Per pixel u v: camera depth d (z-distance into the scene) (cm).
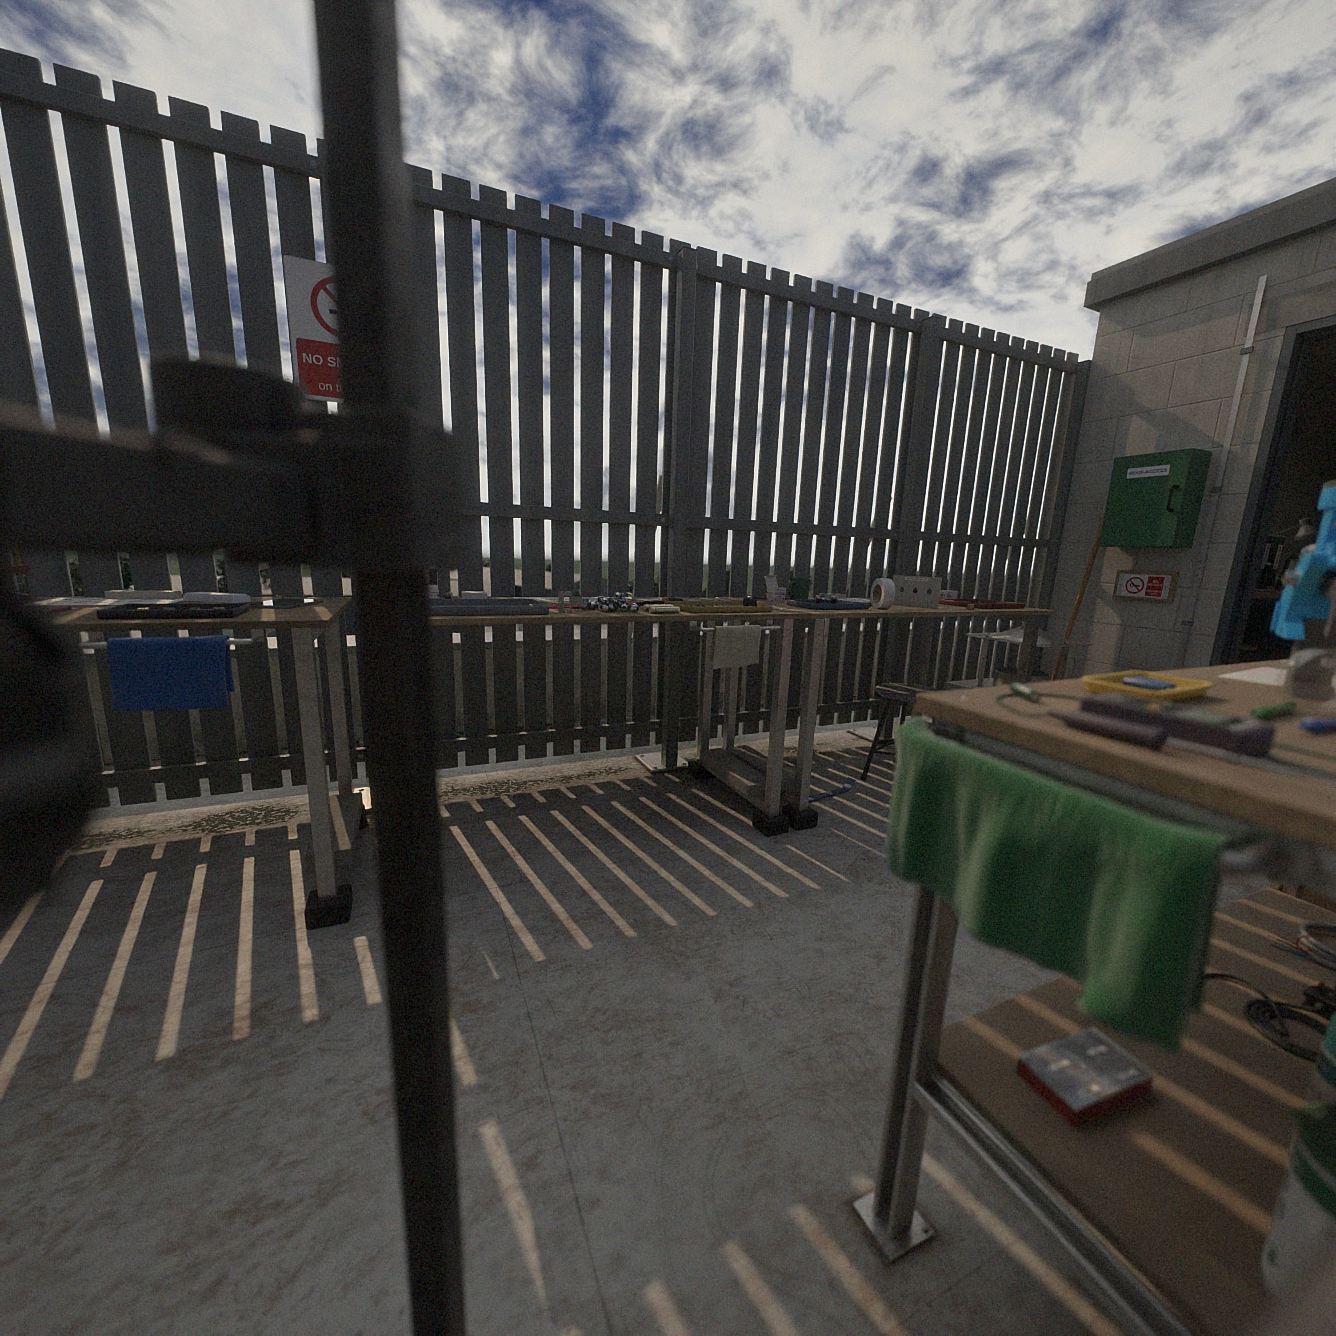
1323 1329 11.6
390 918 43.6
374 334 35.2
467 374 206.1
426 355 199.8
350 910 152.9
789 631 194.2
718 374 245.2
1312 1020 89.0
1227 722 52.0
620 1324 74.4
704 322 238.1
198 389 33.4
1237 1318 53.5
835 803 235.2
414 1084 46.5
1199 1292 55.4
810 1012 126.5
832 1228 85.9
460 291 200.2
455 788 236.6
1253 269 262.2
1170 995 42.8
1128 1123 72.0
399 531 35.4
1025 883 53.0
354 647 277.7
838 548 289.4
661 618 170.4
